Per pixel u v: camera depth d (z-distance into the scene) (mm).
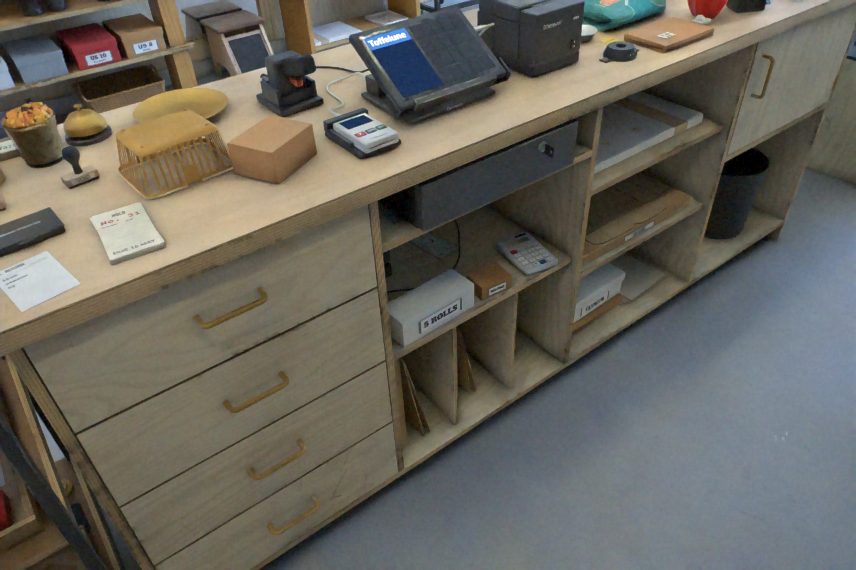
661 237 2192
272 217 1027
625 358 2056
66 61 3411
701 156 1940
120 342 975
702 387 1952
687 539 1581
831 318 2164
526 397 1946
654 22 1684
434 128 1251
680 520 1620
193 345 1060
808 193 2762
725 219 2303
